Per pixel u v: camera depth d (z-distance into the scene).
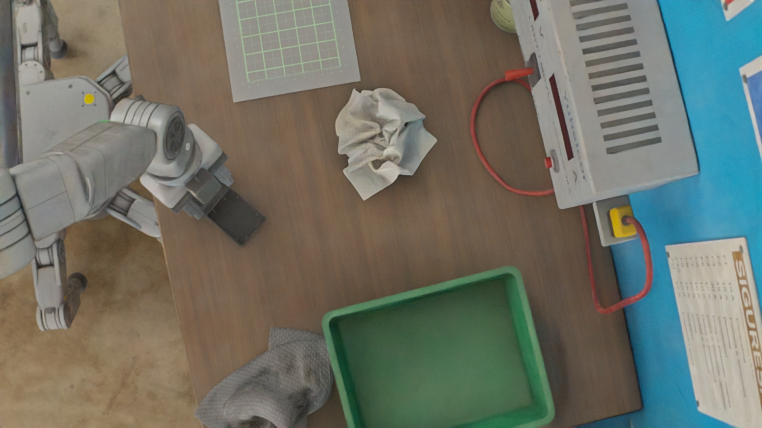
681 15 0.935
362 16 1.464
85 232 2.296
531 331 1.349
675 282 1.145
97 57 2.319
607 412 1.432
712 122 0.919
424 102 1.457
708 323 1.047
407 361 1.432
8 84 1.330
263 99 1.457
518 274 1.353
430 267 1.443
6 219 0.896
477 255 1.444
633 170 0.980
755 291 0.888
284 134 1.454
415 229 1.446
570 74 0.985
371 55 1.461
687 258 1.079
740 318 0.940
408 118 1.400
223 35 1.462
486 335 1.434
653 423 1.401
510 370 1.431
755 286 0.888
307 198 1.449
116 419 2.271
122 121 1.134
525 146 1.453
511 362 1.432
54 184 0.951
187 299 1.440
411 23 1.463
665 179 0.980
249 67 1.456
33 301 2.286
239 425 1.414
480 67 1.460
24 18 2.081
